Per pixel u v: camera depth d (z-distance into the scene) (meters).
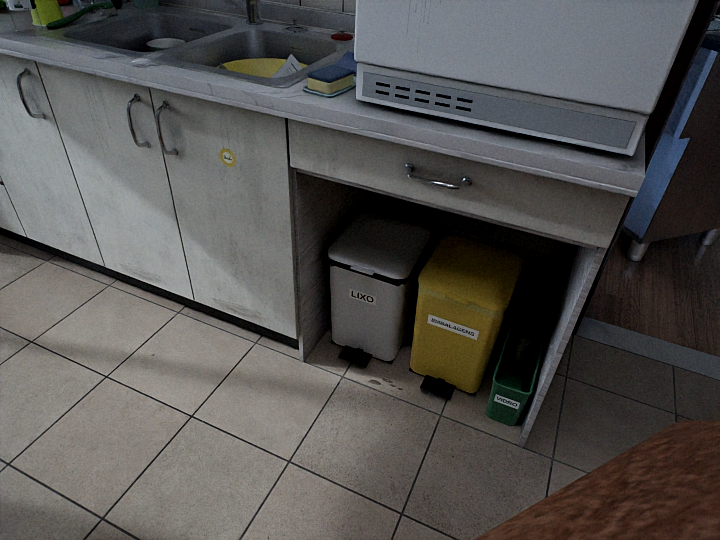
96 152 1.484
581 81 0.841
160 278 1.709
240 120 1.197
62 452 1.372
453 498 1.321
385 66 0.969
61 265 2.007
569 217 0.990
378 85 1.005
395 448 1.429
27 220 1.866
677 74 1.261
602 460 1.430
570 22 0.801
